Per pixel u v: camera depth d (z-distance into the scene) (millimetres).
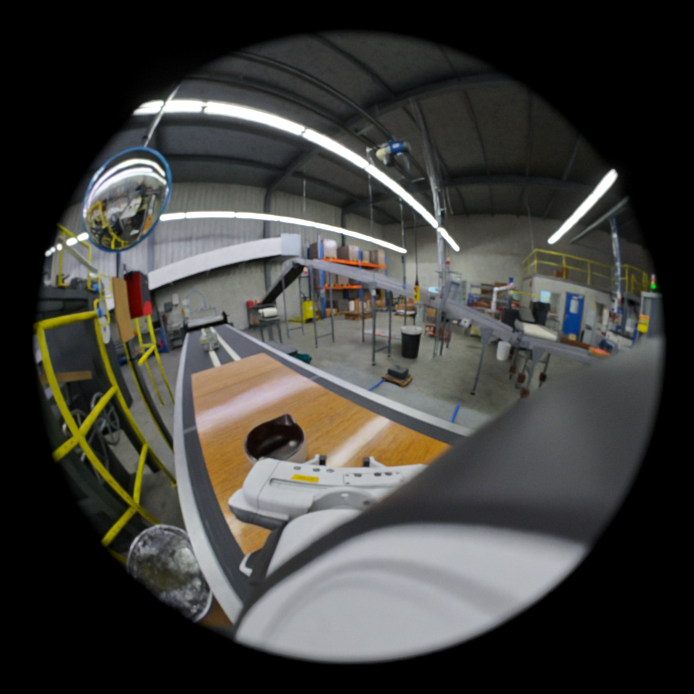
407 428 512
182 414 515
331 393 727
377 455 422
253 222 6164
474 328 4841
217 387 745
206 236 4903
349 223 10241
